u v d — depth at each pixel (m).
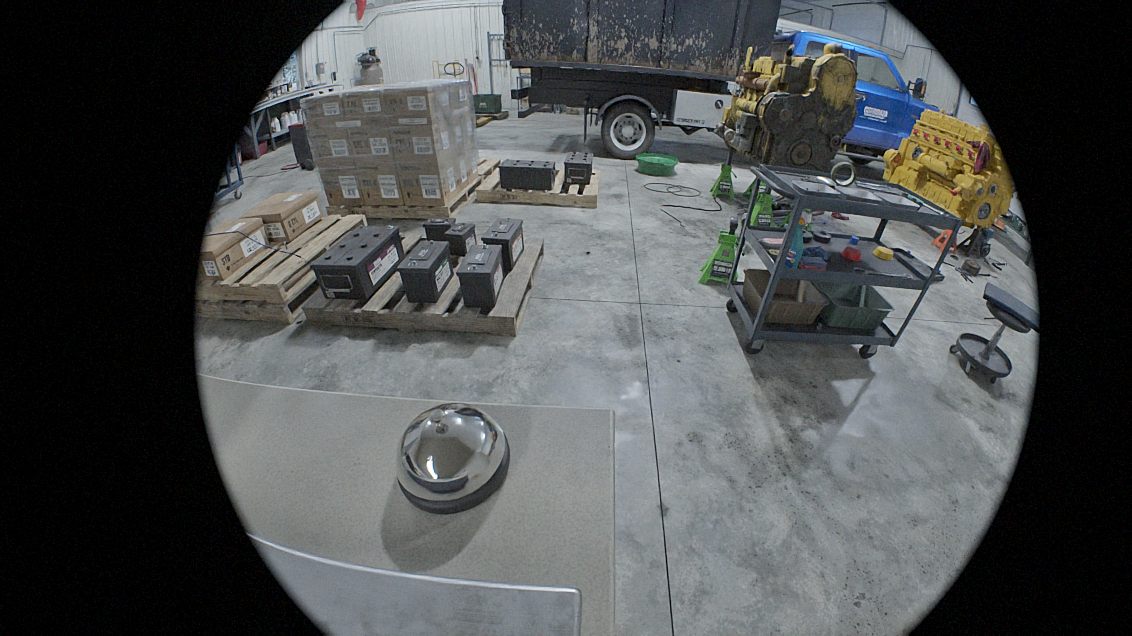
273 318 1.886
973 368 1.909
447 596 0.165
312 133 2.699
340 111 2.642
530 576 0.219
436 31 8.770
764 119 2.854
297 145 4.378
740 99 3.433
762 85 2.960
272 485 0.242
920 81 4.478
